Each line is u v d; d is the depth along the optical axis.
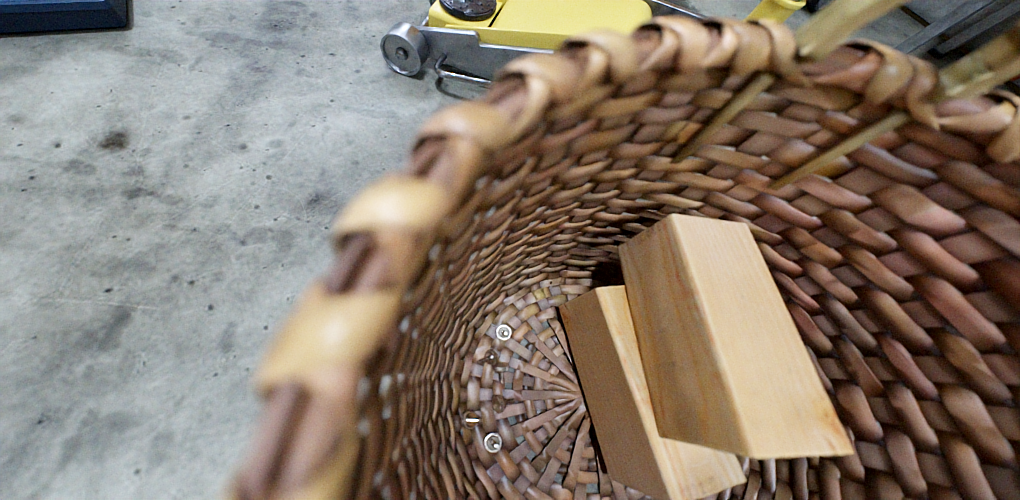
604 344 0.320
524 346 0.392
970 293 0.229
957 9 0.677
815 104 0.206
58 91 0.437
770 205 0.281
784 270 0.314
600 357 0.327
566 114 0.167
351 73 0.537
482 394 0.359
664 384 0.270
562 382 0.371
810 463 0.309
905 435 0.261
